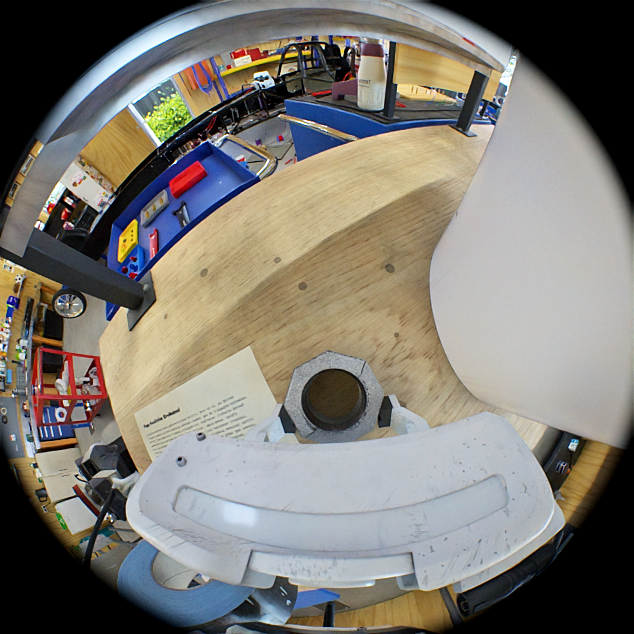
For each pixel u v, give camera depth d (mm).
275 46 943
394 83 174
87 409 966
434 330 142
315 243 173
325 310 157
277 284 167
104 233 1147
